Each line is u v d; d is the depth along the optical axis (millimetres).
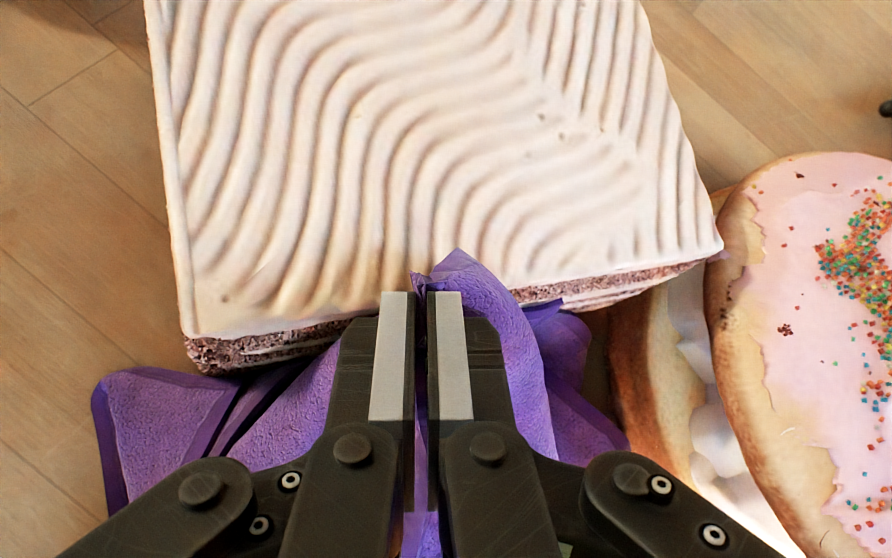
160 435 170
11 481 174
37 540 171
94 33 225
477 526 69
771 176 221
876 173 231
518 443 80
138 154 216
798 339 185
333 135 157
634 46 202
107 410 185
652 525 70
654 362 226
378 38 171
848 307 188
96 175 209
